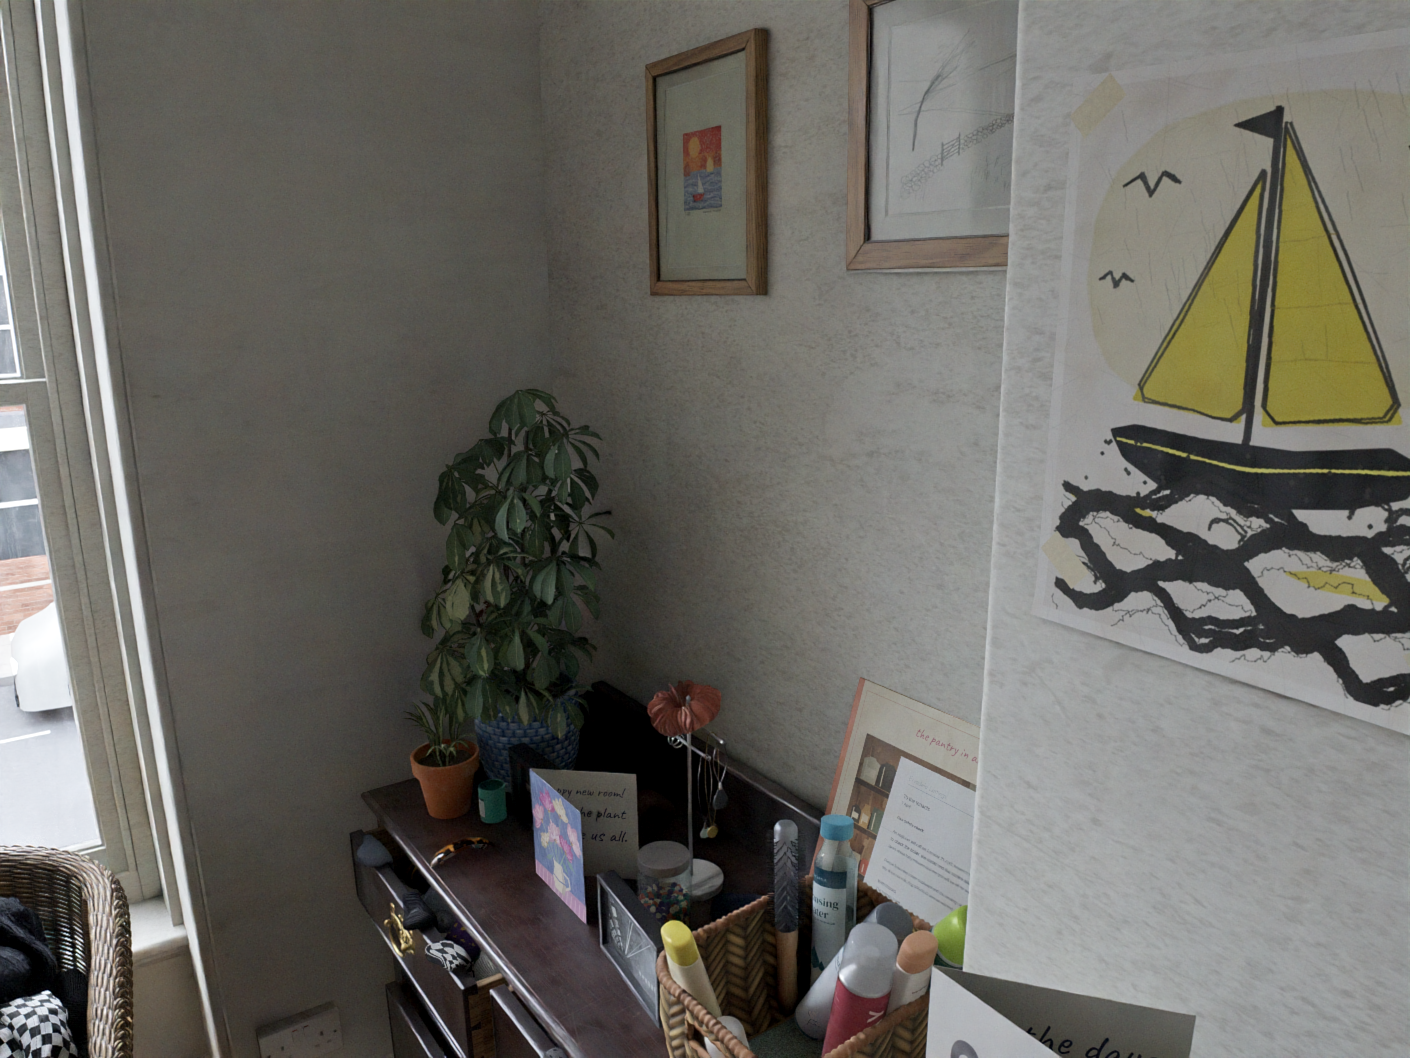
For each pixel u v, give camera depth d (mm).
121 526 1650
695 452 1543
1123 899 645
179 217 1478
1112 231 582
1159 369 571
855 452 1257
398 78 1624
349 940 1863
